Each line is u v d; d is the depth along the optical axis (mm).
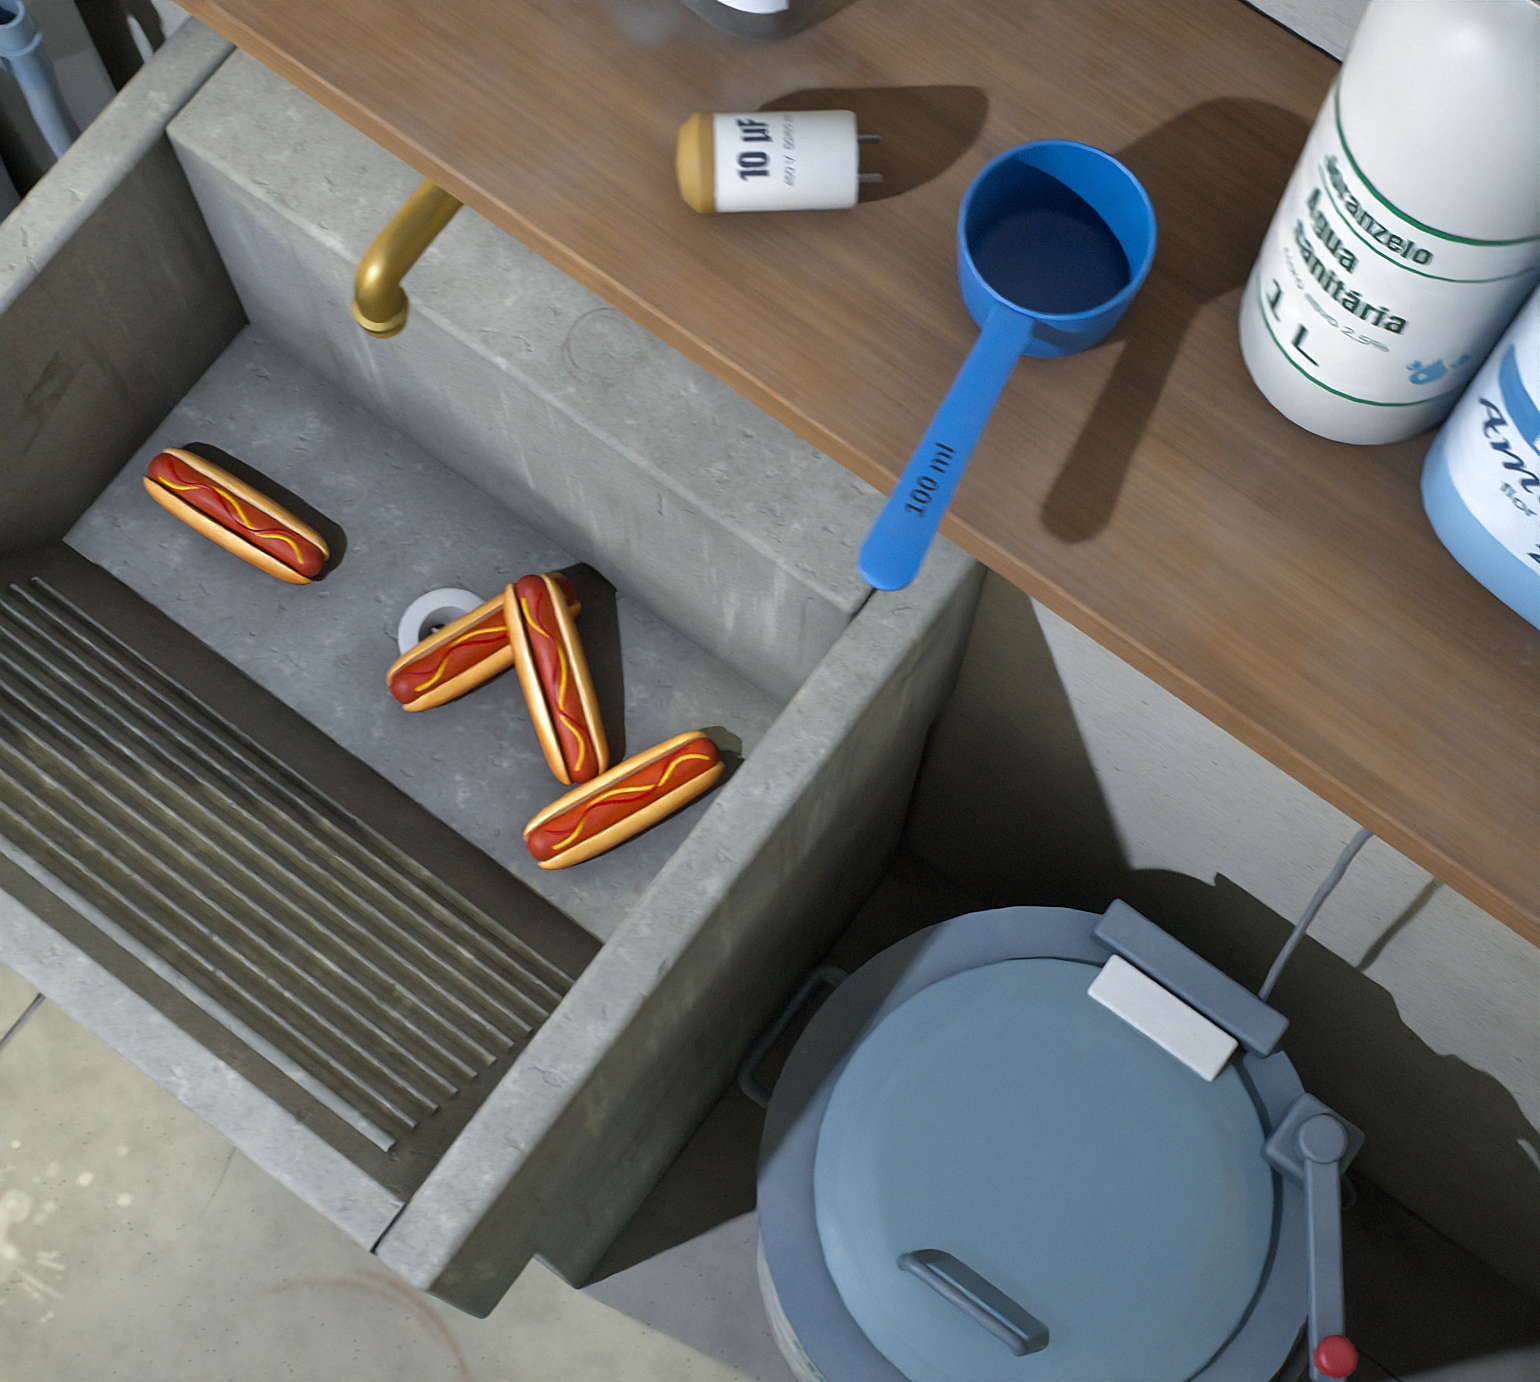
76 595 1778
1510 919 849
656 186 911
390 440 1852
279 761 1723
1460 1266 2245
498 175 913
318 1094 1454
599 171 913
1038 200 898
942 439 836
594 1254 2148
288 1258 2251
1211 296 899
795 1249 1657
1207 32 928
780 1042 2302
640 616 1814
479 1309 1654
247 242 1692
